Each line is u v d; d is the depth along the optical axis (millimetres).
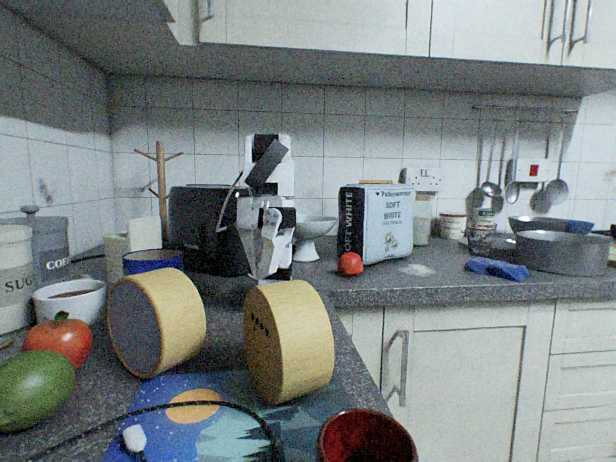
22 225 511
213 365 389
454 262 887
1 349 419
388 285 689
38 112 762
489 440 796
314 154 1225
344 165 1245
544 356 776
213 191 720
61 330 351
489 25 932
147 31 774
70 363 311
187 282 372
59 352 312
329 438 218
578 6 952
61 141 849
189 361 397
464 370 760
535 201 1371
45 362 289
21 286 473
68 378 300
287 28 858
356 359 406
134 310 353
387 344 718
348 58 933
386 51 899
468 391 769
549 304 758
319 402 325
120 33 787
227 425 293
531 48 952
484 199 1340
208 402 318
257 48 874
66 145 870
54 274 577
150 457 259
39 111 766
